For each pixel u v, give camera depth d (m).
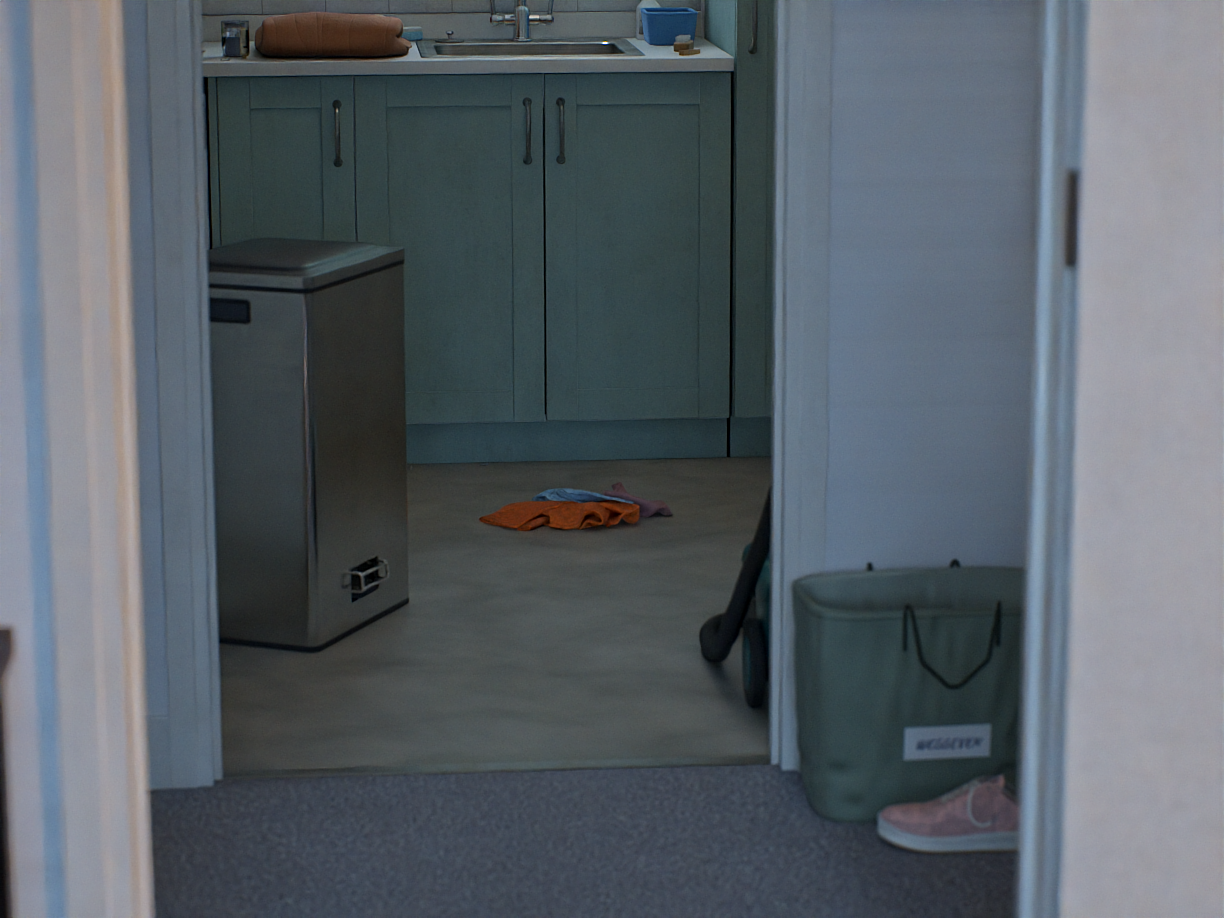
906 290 4.778
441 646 5.634
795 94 4.698
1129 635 2.933
